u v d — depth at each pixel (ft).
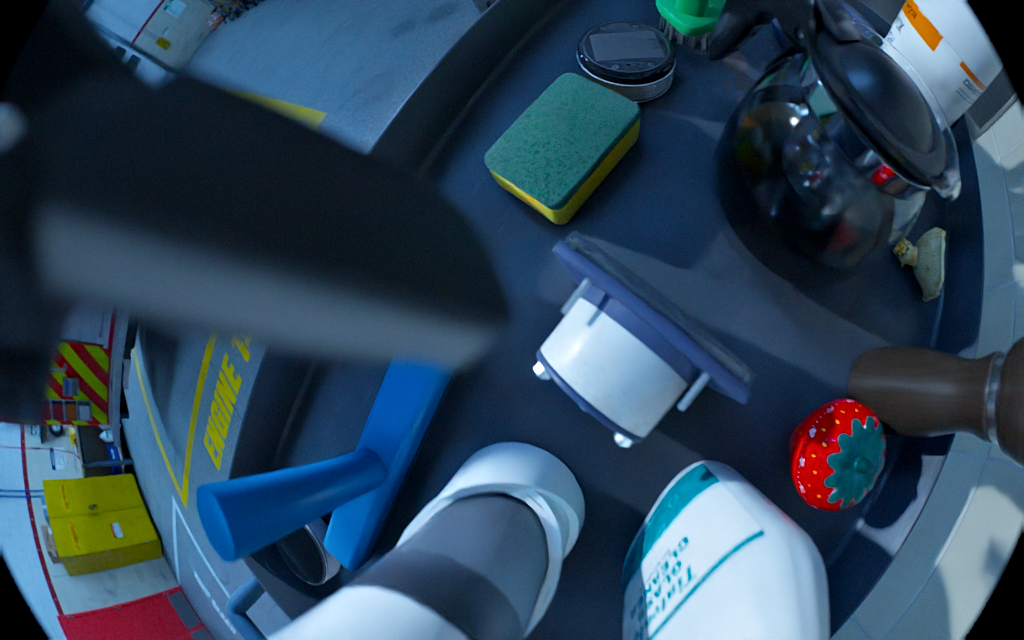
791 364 0.526
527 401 0.678
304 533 0.707
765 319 0.554
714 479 0.443
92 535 3.342
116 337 3.893
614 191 0.674
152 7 7.327
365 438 0.645
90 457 6.024
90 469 5.650
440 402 0.698
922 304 0.396
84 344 3.299
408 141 0.726
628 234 0.656
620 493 0.600
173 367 5.717
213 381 4.904
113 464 6.331
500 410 0.691
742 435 0.543
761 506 0.315
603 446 0.623
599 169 0.619
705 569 0.278
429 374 0.619
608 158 0.615
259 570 0.690
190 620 5.002
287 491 0.389
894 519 0.288
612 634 0.546
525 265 0.712
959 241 0.289
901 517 0.269
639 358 0.408
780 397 0.526
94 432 7.068
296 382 0.827
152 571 5.323
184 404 5.362
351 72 4.732
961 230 0.277
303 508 0.400
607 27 0.624
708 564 0.281
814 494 0.340
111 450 6.821
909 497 0.275
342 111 4.580
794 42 0.276
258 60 6.675
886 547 0.264
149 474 6.495
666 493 0.538
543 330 0.685
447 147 0.811
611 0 0.732
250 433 0.735
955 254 0.309
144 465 6.722
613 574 0.575
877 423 0.300
